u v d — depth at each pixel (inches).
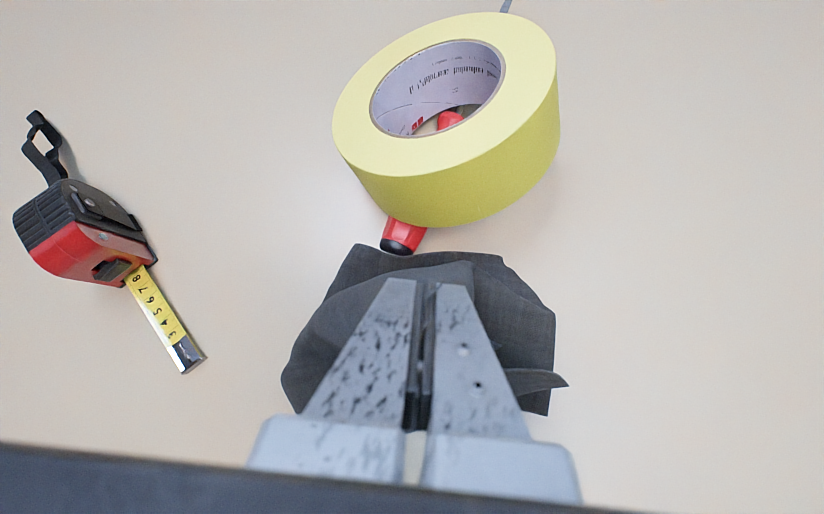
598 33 12.04
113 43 13.03
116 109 12.41
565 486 2.08
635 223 10.59
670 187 10.77
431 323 3.23
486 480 2.08
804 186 10.56
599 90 11.58
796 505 8.86
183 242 11.22
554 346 9.56
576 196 10.86
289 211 11.26
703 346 9.76
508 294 9.85
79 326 10.82
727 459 9.16
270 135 11.87
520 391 9.14
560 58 11.91
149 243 11.28
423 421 2.87
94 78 12.74
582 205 10.79
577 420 9.54
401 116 10.50
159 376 10.37
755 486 9.00
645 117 11.30
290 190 11.41
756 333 9.76
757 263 10.16
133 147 12.05
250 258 10.99
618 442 9.37
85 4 13.49
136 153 12.00
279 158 11.67
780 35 11.66
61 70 12.89
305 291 10.68
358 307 6.21
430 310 3.34
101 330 10.76
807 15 11.77
